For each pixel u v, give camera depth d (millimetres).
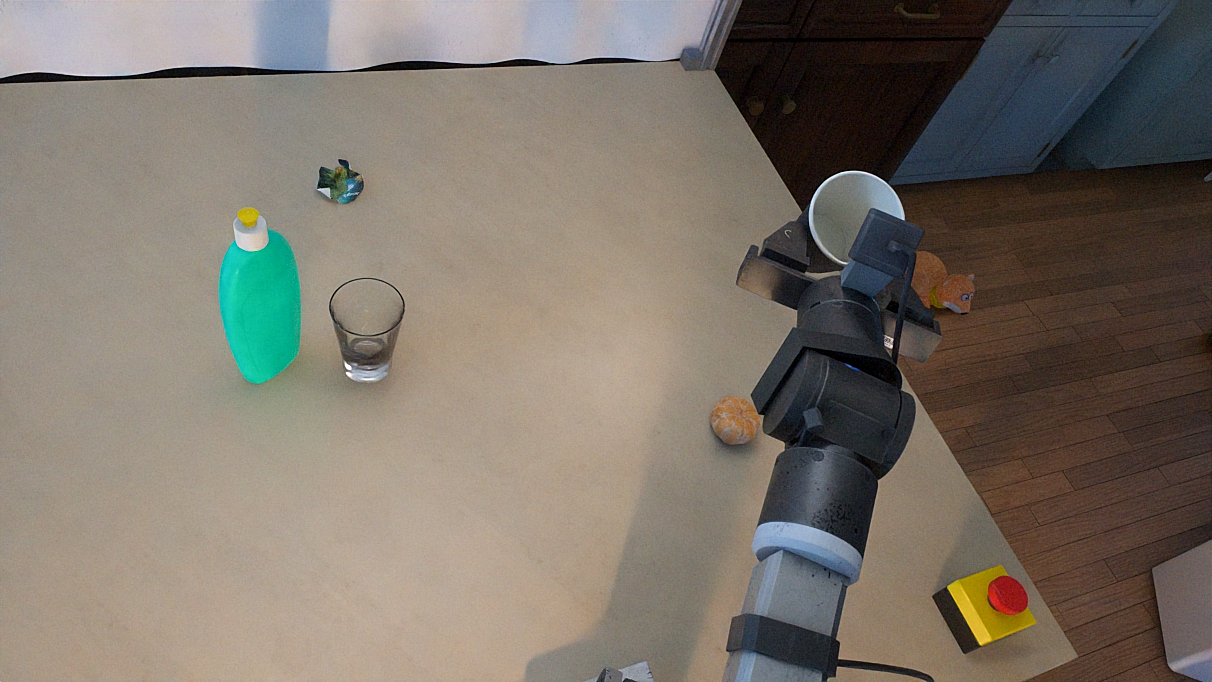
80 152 1036
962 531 1012
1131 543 2036
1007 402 2216
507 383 984
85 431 836
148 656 734
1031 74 2288
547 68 1351
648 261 1153
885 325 598
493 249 1100
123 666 725
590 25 1332
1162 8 2237
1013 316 2422
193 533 803
